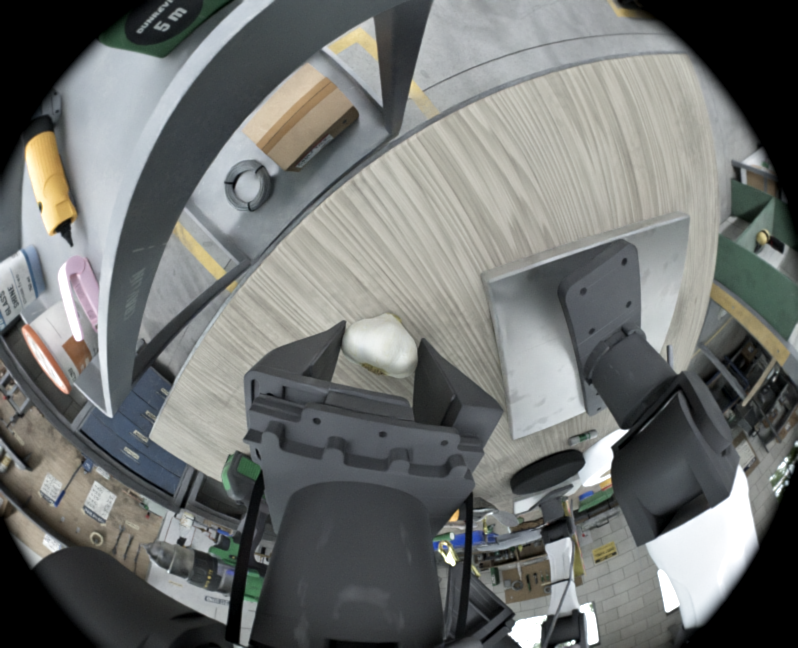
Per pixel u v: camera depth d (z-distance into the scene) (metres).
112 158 0.074
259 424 0.068
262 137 0.433
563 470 0.312
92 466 0.639
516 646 0.096
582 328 0.137
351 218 0.123
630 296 0.118
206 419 0.259
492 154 0.097
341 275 0.144
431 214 0.121
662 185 0.080
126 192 0.063
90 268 0.128
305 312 0.161
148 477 0.842
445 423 0.099
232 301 0.154
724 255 0.377
